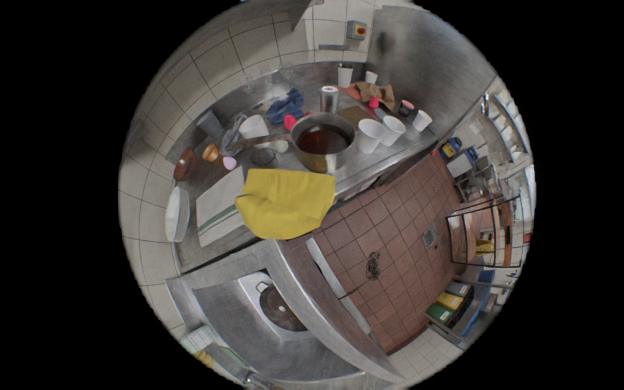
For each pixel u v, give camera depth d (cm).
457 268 81.8
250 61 21.6
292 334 33.2
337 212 114.7
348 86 47.0
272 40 16.2
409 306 75.2
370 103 38.7
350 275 94.9
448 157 135.2
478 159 79.8
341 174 30.1
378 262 98.3
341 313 33.9
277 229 24.7
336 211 115.0
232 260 20.0
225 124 40.6
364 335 31.0
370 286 90.1
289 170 29.3
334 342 13.6
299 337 32.5
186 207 21.0
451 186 126.8
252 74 28.8
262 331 27.0
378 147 33.4
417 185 125.3
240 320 23.2
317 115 26.4
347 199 117.6
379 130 27.9
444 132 32.7
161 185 17.7
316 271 46.1
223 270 19.2
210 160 31.1
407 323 64.1
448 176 133.1
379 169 29.2
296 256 35.8
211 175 30.5
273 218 23.8
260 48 17.7
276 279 20.0
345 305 68.8
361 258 100.4
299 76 41.9
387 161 30.2
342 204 115.8
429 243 100.8
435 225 108.0
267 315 35.1
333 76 49.1
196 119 25.7
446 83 15.5
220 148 34.6
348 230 109.2
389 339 56.3
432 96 26.9
